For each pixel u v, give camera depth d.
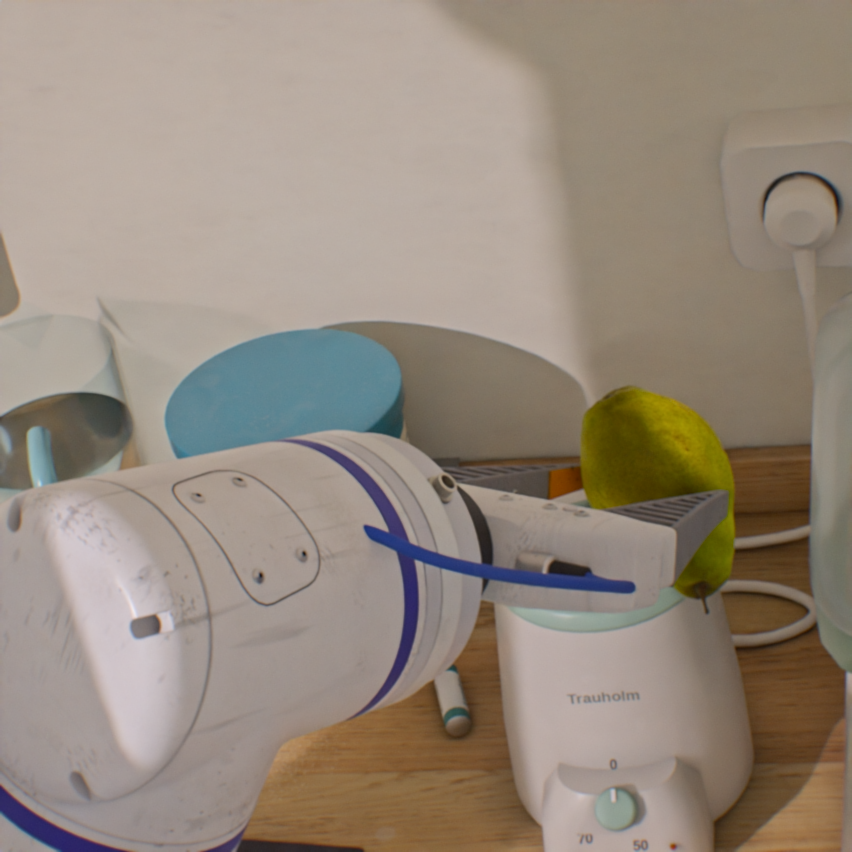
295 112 1.415
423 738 1.394
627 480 1.034
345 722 1.416
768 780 1.320
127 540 0.759
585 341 1.474
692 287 1.442
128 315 1.514
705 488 1.039
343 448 0.866
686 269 1.435
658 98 1.375
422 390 1.512
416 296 1.474
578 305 1.461
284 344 1.449
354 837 1.338
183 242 1.477
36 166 1.462
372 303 1.482
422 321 1.484
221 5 1.383
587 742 1.257
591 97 1.381
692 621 1.240
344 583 0.818
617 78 1.372
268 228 1.462
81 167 1.458
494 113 1.396
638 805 1.246
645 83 1.371
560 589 0.917
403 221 1.446
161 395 1.545
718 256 1.427
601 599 0.915
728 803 1.300
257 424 1.385
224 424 1.391
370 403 1.383
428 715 1.409
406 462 0.875
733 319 1.450
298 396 1.401
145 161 1.449
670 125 1.384
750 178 1.354
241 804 0.823
